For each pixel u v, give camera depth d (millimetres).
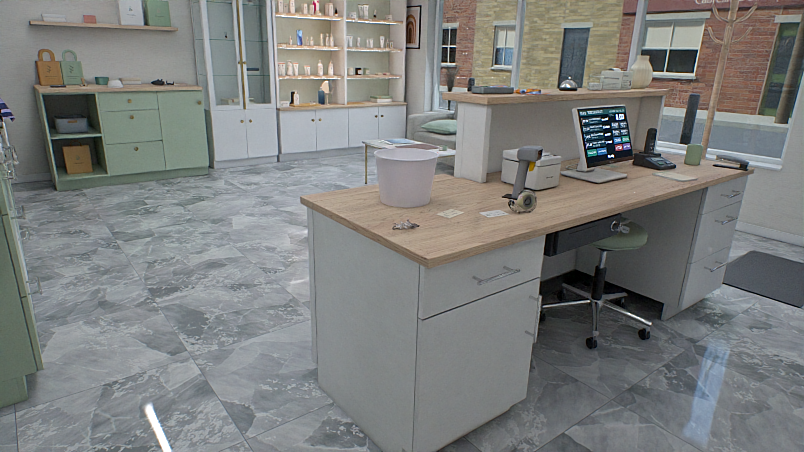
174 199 4369
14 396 1832
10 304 1750
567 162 2523
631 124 2877
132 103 4636
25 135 4703
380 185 1737
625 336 2392
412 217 1611
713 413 1883
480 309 1503
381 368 1574
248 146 5627
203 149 5127
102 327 2352
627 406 1909
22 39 4509
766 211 3781
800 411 1906
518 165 1817
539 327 2451
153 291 2712
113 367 2061
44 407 1824
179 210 4076
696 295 2538
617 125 2192
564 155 2568
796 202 3625
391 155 1834
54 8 4586
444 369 1475
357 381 1717
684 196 2362
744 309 2683
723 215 2473
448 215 1636
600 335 2395
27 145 4732
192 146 5055
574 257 2884
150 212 4008
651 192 1992
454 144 5100
